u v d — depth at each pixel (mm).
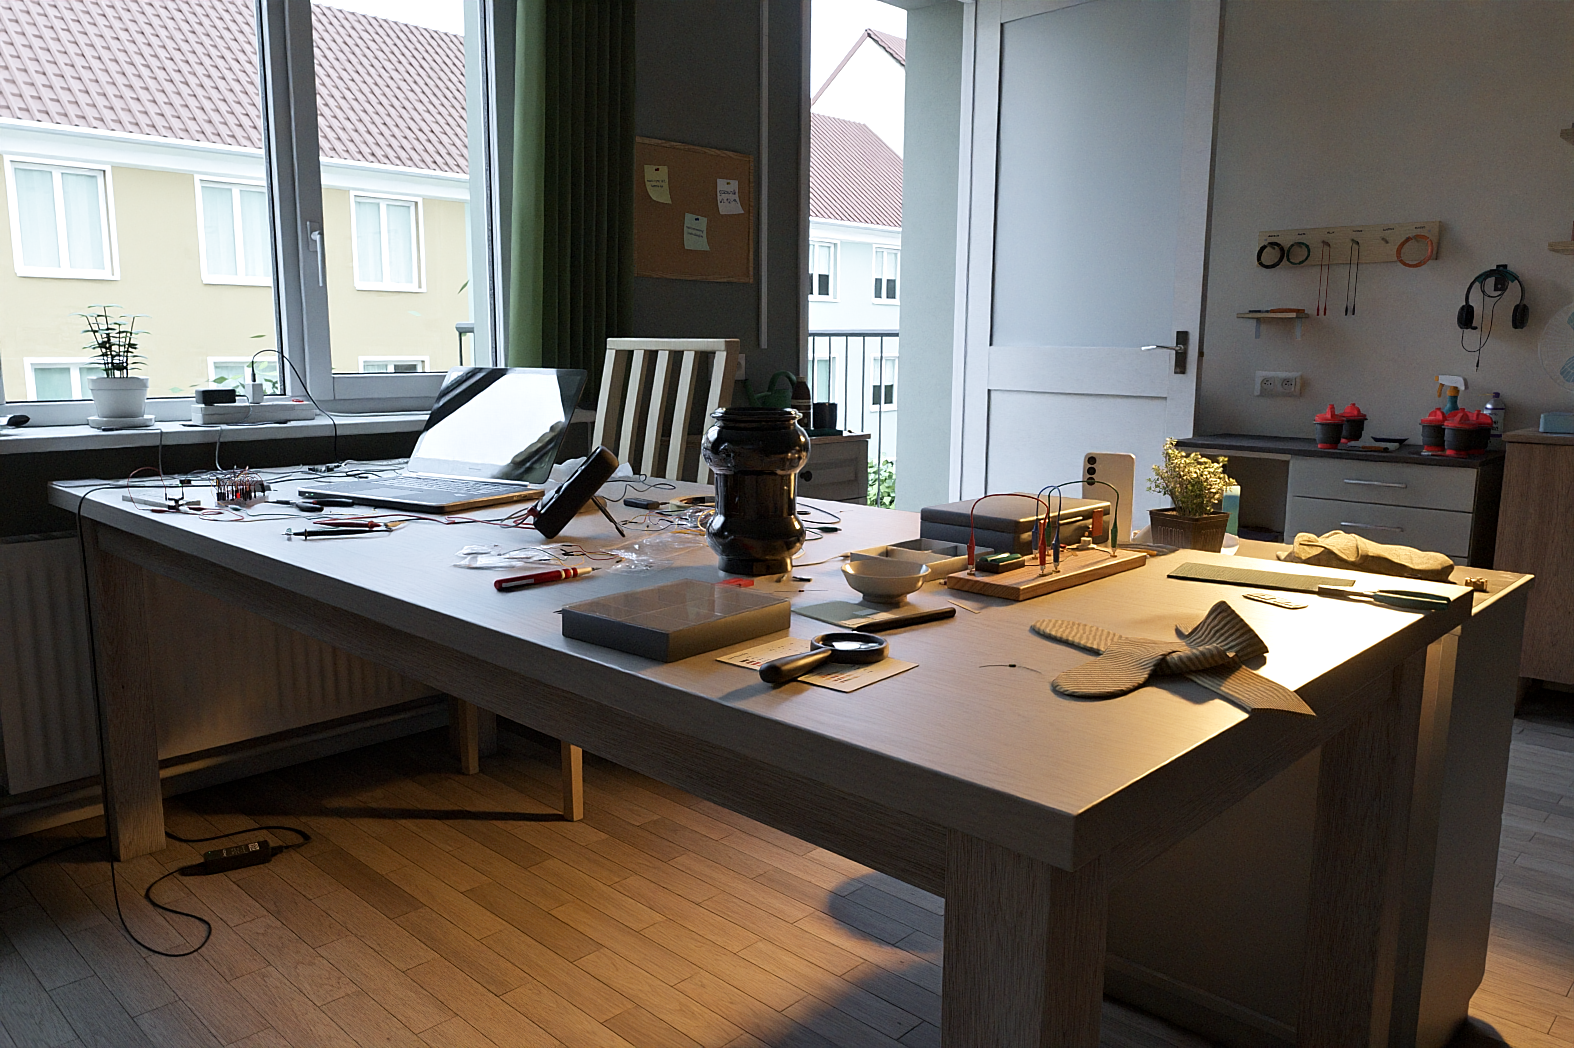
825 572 1416
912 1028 1741
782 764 865
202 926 2026
